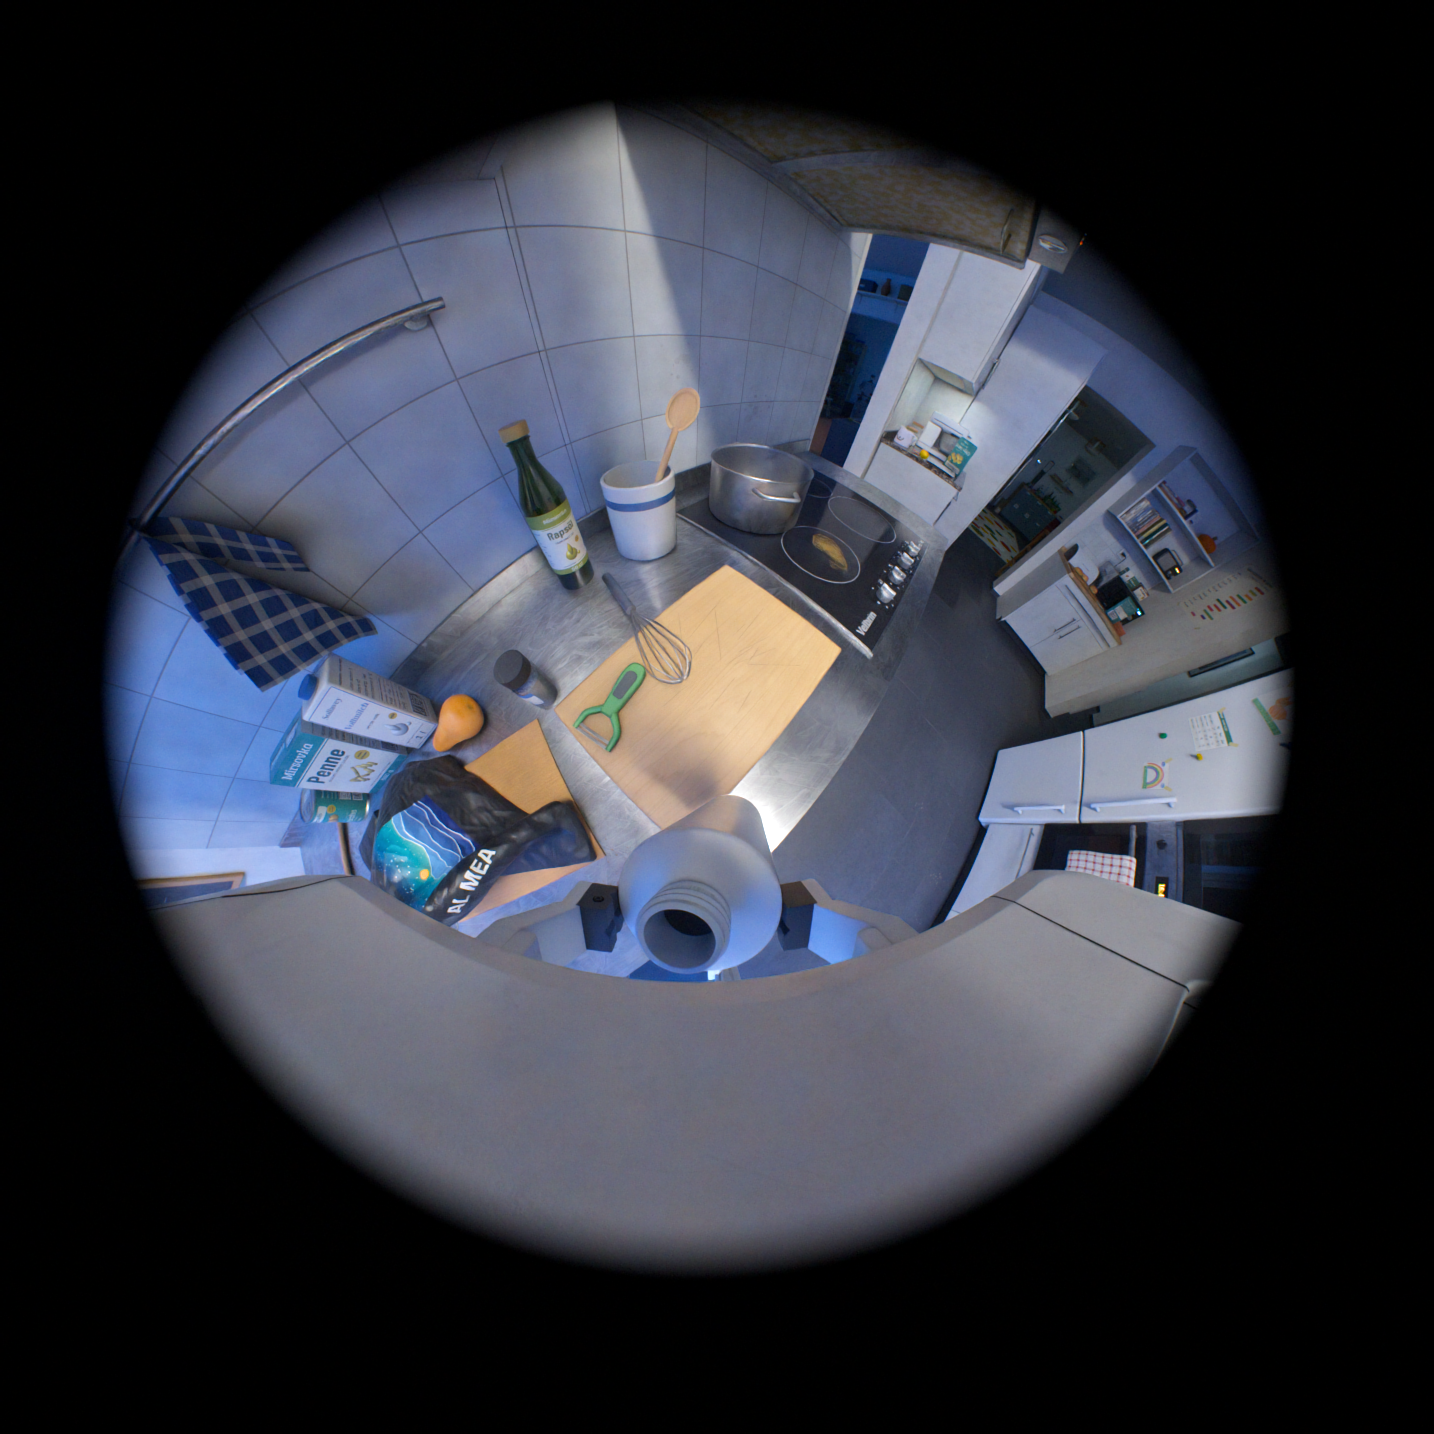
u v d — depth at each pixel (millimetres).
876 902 912
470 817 238
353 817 215
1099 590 717
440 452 170
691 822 80
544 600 410
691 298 166
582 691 330
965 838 998
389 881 127
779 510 419
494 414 183
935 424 960
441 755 302
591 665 366
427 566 258
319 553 116
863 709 353
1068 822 469
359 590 185
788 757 326
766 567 440
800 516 515
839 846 1038
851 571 453
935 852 987
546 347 150
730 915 54
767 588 427
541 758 311
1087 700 888
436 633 334
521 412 205
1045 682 1383
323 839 199
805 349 337
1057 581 960
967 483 1185
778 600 394
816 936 52
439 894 133
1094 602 738
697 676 342
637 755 304
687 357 263
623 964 218
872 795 1128
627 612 367
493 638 381
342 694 155
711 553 455
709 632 367
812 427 630
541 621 393
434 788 235
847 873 984
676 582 425
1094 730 512
